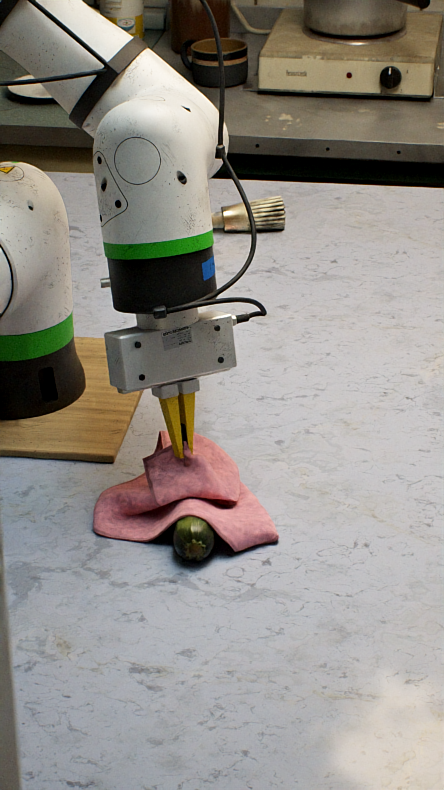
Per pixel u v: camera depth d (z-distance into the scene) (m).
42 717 1.410
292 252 2.294
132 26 3.141
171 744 1.378
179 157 1.559
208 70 2.883
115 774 1.346
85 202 2.467
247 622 1.529
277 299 2.157
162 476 1.671
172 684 1.449
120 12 3.123
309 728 1.395
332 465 1.780
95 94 1.672
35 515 1.695
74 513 1.698
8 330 1.817
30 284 1.761
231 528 1.622
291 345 2.037
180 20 3.047
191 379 1.652
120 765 1.355
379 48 2.843
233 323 1.665
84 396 1.901
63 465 1.784
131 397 1.898
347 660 1.477
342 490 1.734
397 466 1.777
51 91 1.706
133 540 1.649
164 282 1.578
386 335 2.060
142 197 1.558
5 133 2.741
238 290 2.183
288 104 2.817
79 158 2.770
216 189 2.510
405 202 2.456
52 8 1.677
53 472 1.771
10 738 0.489
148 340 1.611
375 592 1.570
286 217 2.408
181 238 1.572
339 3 2.839
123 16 3.127
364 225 2.378
